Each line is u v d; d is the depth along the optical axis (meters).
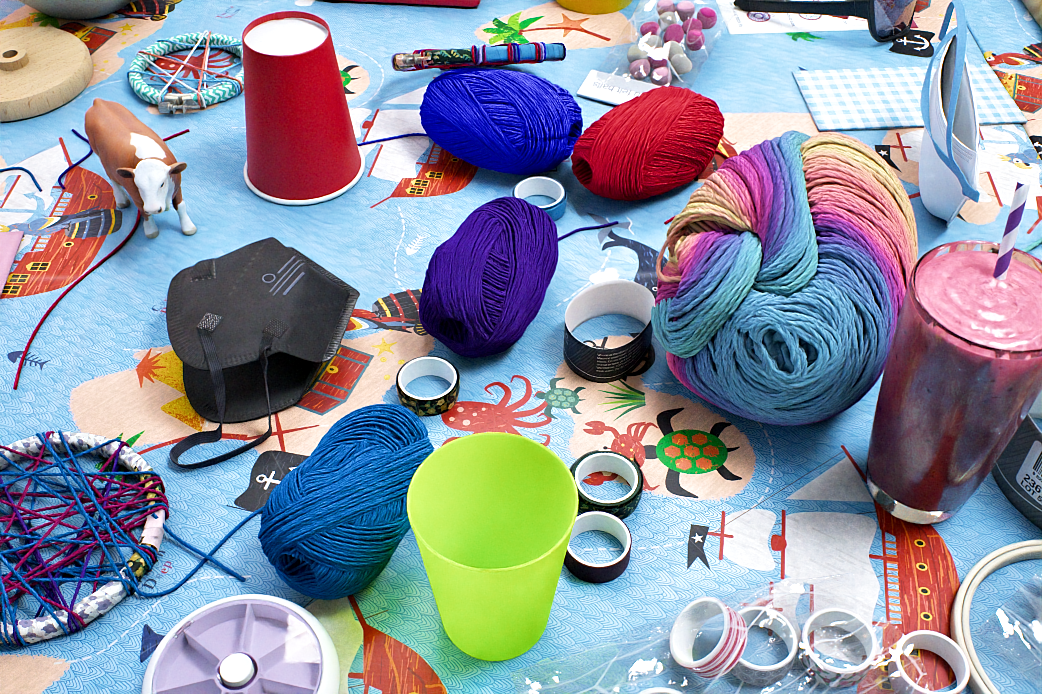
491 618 0.521
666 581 0.595
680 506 0.629
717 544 0.611
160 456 0.651
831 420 0.673
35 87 0.885
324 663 0.540
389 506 0.566
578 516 0.605
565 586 0.593
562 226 0.796
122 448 0.640
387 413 0.603
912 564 0.603
